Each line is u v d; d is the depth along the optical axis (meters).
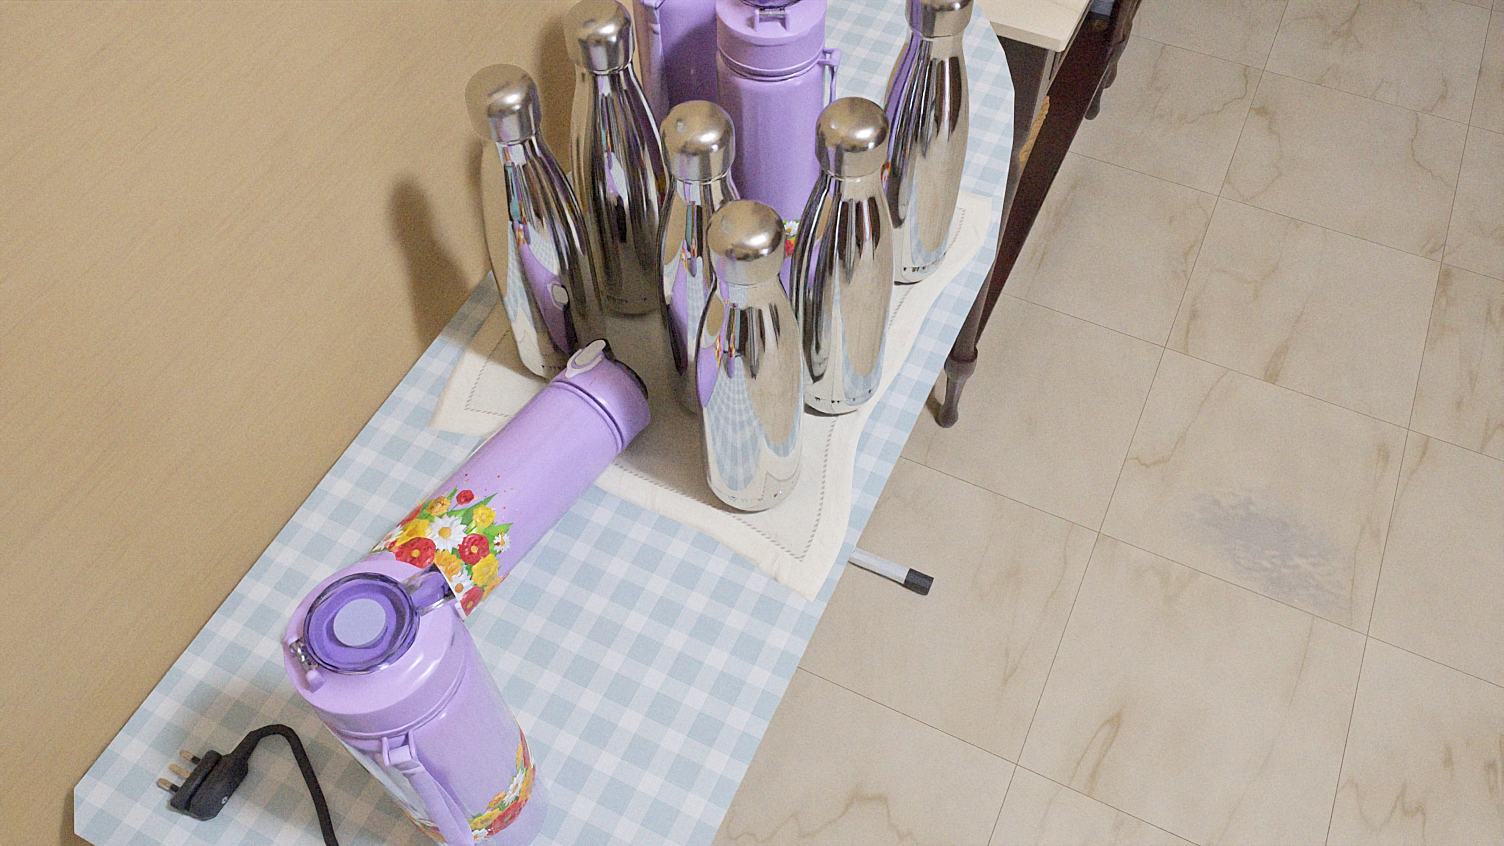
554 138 1.008
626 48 0.716
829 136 0.648
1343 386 1.928
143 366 0.669
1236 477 1.832
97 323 0.628
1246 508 1.800
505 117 0.670
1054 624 1.697
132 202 0.620
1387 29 2.444
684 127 0.646
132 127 0.603
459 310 0.912
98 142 0.587
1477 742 1.588
